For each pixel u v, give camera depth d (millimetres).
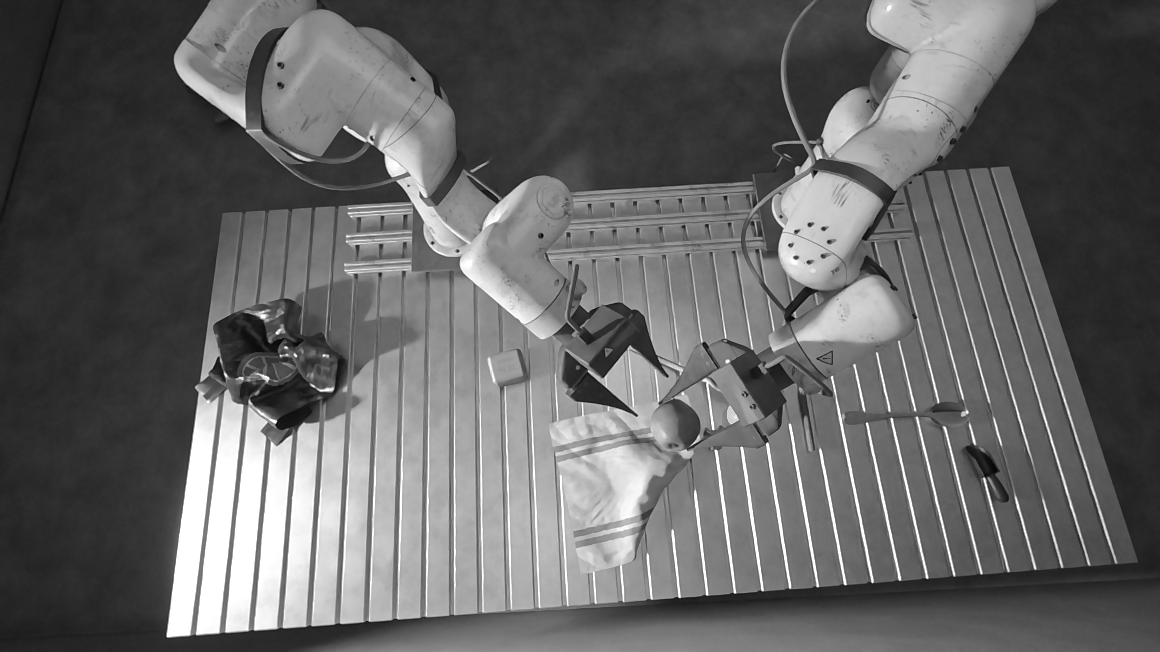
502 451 1030
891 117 544
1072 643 1089
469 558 973
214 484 1007
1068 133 2153
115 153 2108
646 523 974
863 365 1075
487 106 2176
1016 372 1073
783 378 612
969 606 1441
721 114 2170
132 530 1725
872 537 986
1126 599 1434
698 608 1578
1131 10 2326
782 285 1122
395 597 966
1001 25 501
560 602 954
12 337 1900
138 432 1811
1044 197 2072
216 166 2094
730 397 565
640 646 1217
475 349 1090
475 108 2173
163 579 1686
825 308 580
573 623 1468
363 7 2312
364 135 564
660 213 1177
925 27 525
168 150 2112
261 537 993
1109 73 2234
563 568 980
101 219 2029
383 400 1052
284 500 999
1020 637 1146
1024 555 979
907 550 980
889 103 551
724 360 652
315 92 519
